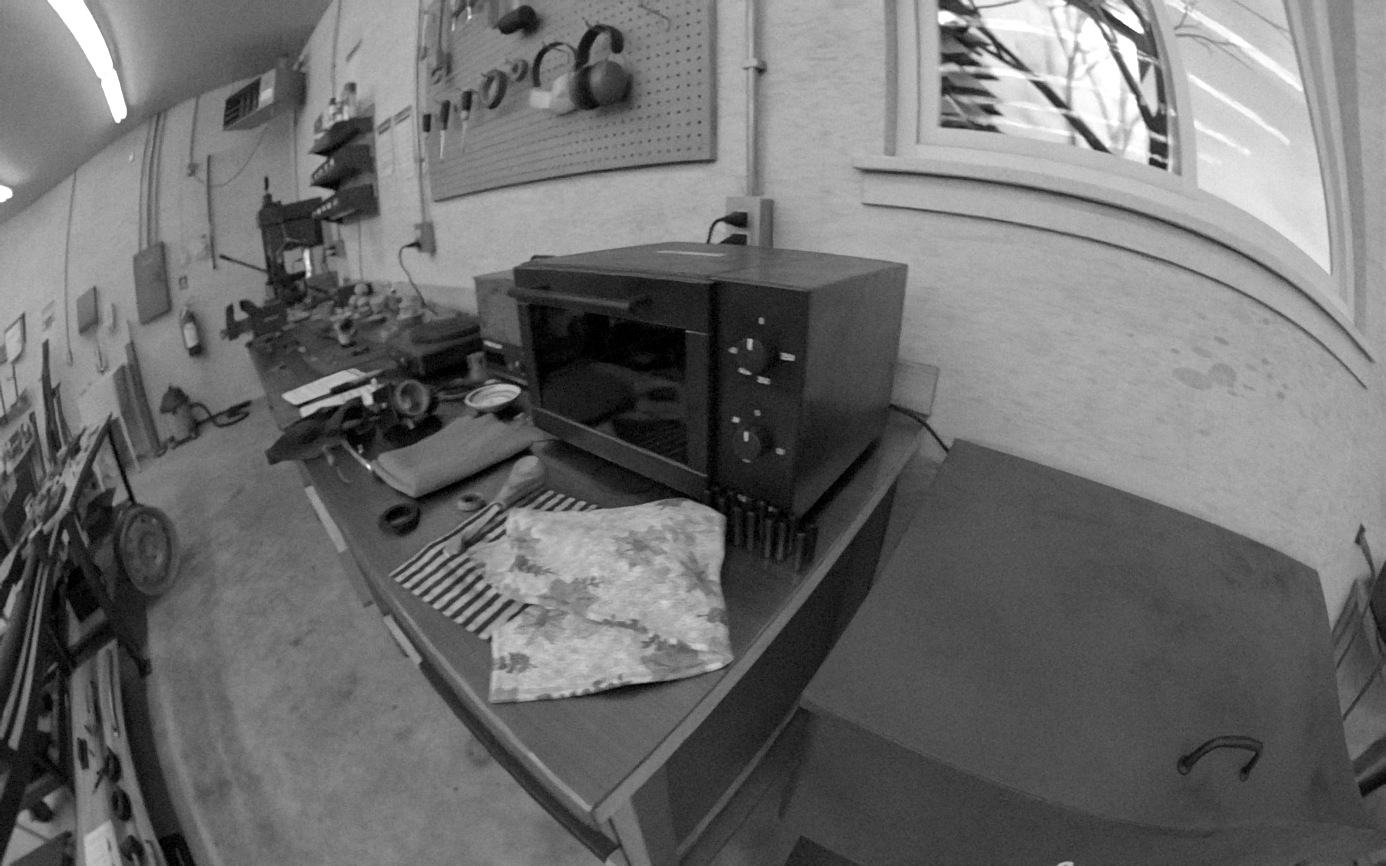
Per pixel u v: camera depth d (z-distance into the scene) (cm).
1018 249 59.4
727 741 67.3
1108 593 38.3
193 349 271.7
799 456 44.3
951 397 74.6
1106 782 21.5
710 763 64.6
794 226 80.3
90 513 119.9
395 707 115.0
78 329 145.9
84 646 59.5
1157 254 45.1
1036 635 35.4
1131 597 37.2
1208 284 41.4
